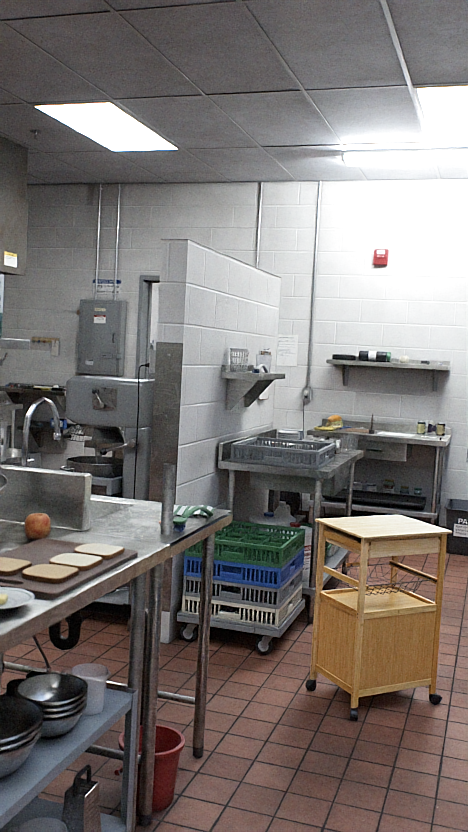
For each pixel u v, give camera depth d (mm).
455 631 4548
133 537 2452
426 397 6978
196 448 4308
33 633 1700
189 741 3097
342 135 5688
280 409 7376
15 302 8154
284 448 4511
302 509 7358
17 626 1640
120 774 2616
